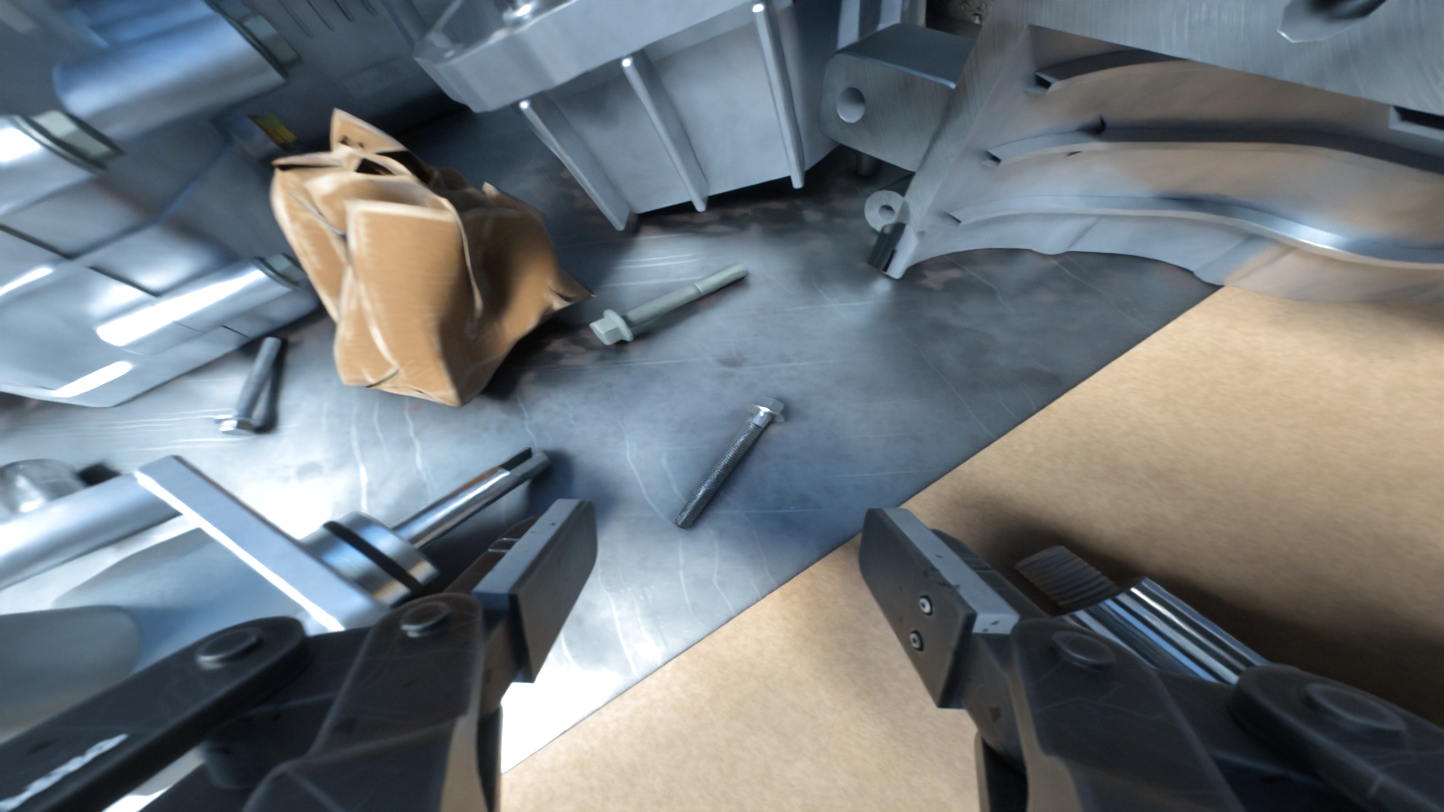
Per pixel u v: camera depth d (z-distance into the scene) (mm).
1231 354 141
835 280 176
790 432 148
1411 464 120
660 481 146
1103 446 132
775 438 148
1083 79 105
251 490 164
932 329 160
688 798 106
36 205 134
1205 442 129
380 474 160
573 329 181
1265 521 118
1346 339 138
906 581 72
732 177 175
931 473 136
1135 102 116
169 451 177
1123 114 119
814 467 141
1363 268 130
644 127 158
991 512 127
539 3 132
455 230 120
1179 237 150
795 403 153
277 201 128
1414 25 62
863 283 174
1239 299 149
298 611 73
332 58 221
